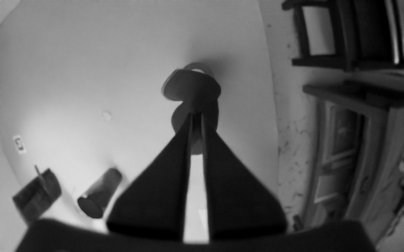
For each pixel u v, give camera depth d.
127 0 0.369
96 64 0.426
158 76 0.429
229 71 0.415
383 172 0.452
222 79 0.422
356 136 1.034
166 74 0.427
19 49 0.414
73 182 0.571
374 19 0.480
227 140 0.471
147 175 0.074
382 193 0.488
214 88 0.194
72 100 0.464
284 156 1.430
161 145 0.488
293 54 1.163
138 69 0.426
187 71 0.251
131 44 0.406
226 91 0.431
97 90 0.449
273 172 0.495
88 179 0.555
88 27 0.393
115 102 0.457
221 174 0.075
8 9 0.340
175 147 0.099
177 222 0.052
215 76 0.421
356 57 0.560
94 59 0.422
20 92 0.467
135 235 0.051
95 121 0.480
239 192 0.063
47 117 0.490
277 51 1.169
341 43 0.579
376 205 0.512
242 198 0.060
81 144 0.510
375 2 0.446
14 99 0.479
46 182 0.517
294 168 1.463
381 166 0.467
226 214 0.053
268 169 0.493
